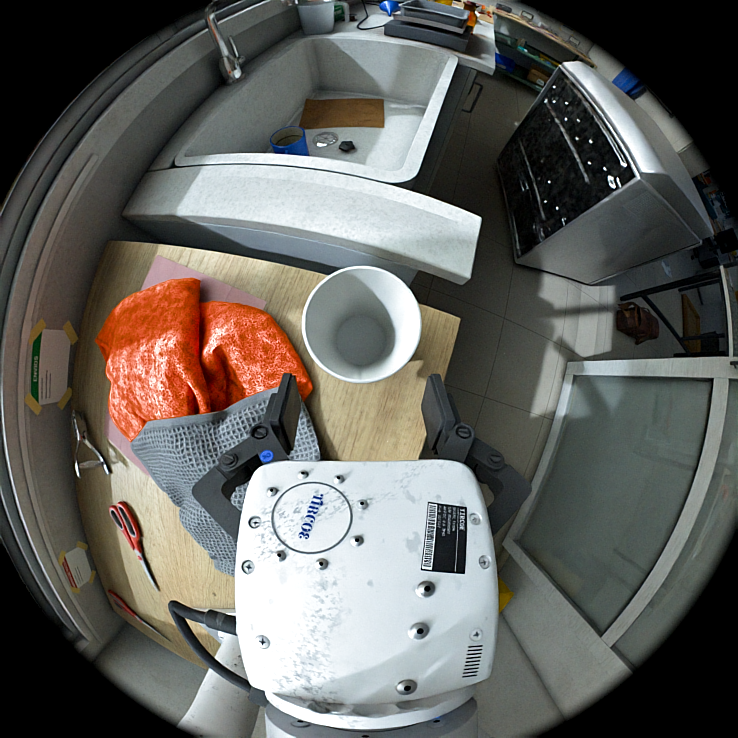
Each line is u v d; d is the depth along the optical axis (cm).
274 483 9.6
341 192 28.0
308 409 28.2
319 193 27.9
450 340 28.5
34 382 17.6
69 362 25.9
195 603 28.1
